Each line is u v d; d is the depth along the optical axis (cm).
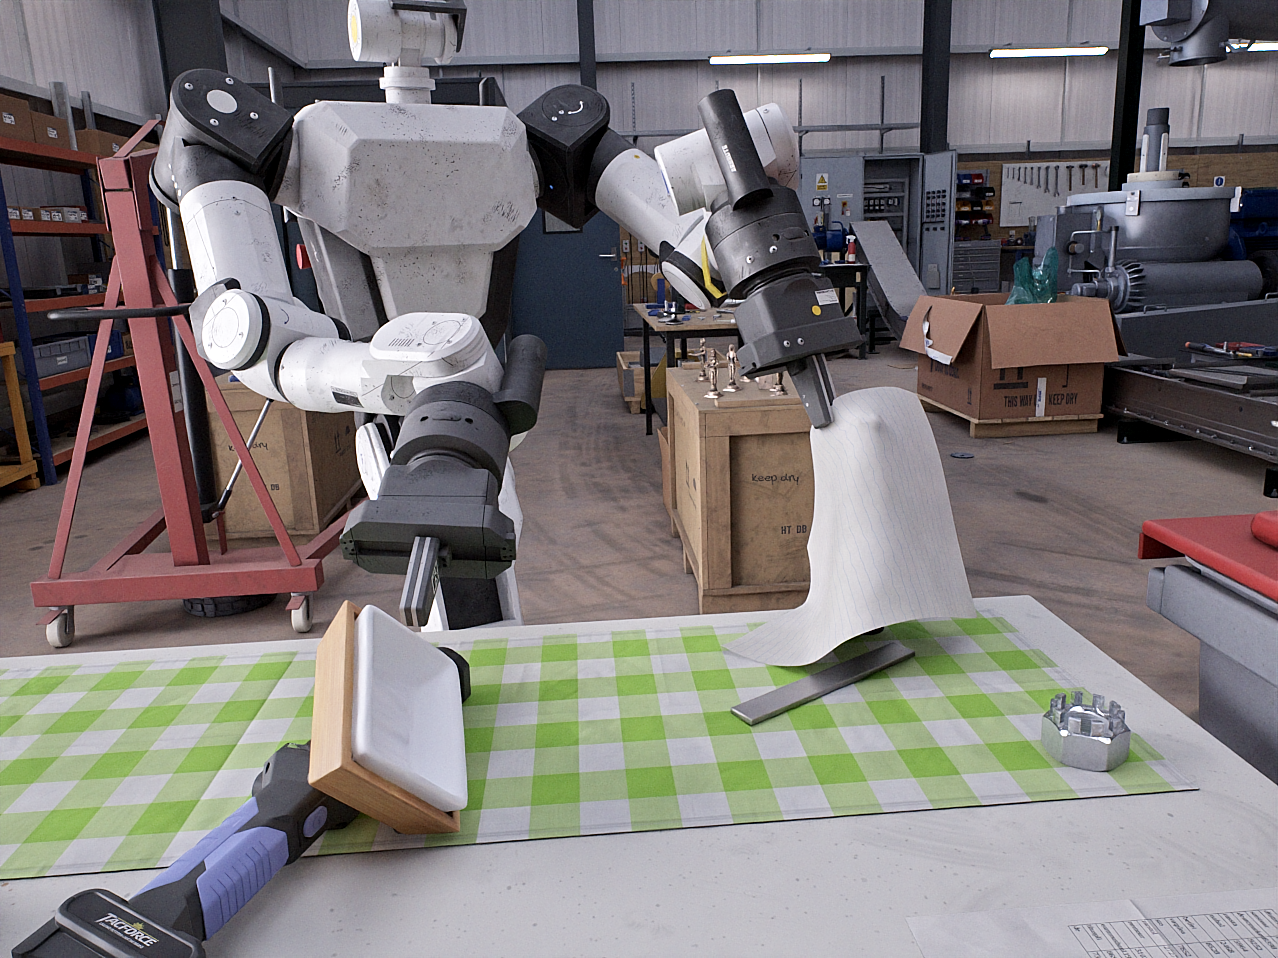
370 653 55.4
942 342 538.3
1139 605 289.1
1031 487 424.3
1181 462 458.8
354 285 108.9
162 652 84.0
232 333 89.7
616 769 62.5
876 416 78.8
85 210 562.0
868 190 1258.8
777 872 52.1
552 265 855.3
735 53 1205.3
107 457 560.0
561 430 592.1
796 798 58.6
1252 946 45.5
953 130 1282.2
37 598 283.4
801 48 1244.2
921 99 1249.0
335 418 401.2
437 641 84.2
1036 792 58.3
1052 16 1258.2
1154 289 635.8
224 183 98.3
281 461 356.5
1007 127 1286.5
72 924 42.5
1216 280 638.2
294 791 54.3
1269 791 57.8
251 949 47.7
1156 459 466.3
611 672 76.6
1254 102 1303.1
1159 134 664.9
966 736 65.0
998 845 53.7
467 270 112.1
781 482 280.6
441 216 108.0
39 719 72.2
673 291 1268.4
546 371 869.4
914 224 1258.2
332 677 55.4
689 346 1030.4
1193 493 405.9
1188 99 1295.7
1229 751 62.3
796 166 84.8
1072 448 495.6
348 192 102.7
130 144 270.7
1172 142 1287.4
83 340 537.3
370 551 68.7
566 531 384.0
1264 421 410.2
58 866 54.6
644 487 448.1
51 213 513.3
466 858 54.2
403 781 52.2
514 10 1208.6
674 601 305.6
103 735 69.4
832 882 51.1
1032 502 401.1
